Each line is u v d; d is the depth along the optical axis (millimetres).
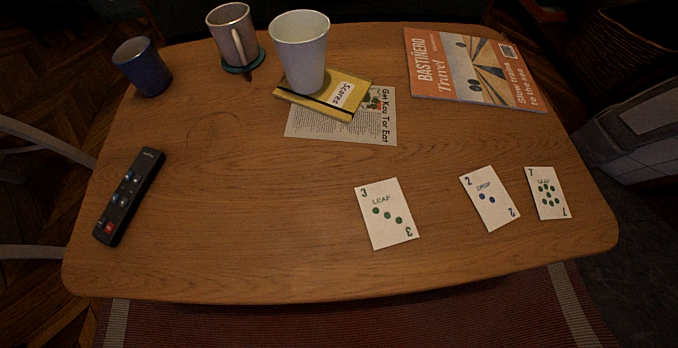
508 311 597
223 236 308
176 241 305
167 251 298
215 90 431
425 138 369
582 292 601
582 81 929
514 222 302
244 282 281
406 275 280
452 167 344
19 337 594
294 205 326
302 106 402
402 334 593
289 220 316
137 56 352
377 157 356
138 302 633
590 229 289
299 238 305
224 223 316
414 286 274
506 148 357
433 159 351
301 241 303
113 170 359
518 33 1217
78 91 1110
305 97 401
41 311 621
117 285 275
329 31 502
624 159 718
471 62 443
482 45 470
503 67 438
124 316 611
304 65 341
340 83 415
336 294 273
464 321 596
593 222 294
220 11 398
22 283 661
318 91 408
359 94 402
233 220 318
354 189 334
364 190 330
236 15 416
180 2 1005
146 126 400
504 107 396
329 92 406
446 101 403
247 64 407
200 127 392
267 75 443
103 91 1091
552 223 297
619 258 644
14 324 609
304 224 313
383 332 599
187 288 277
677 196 736
